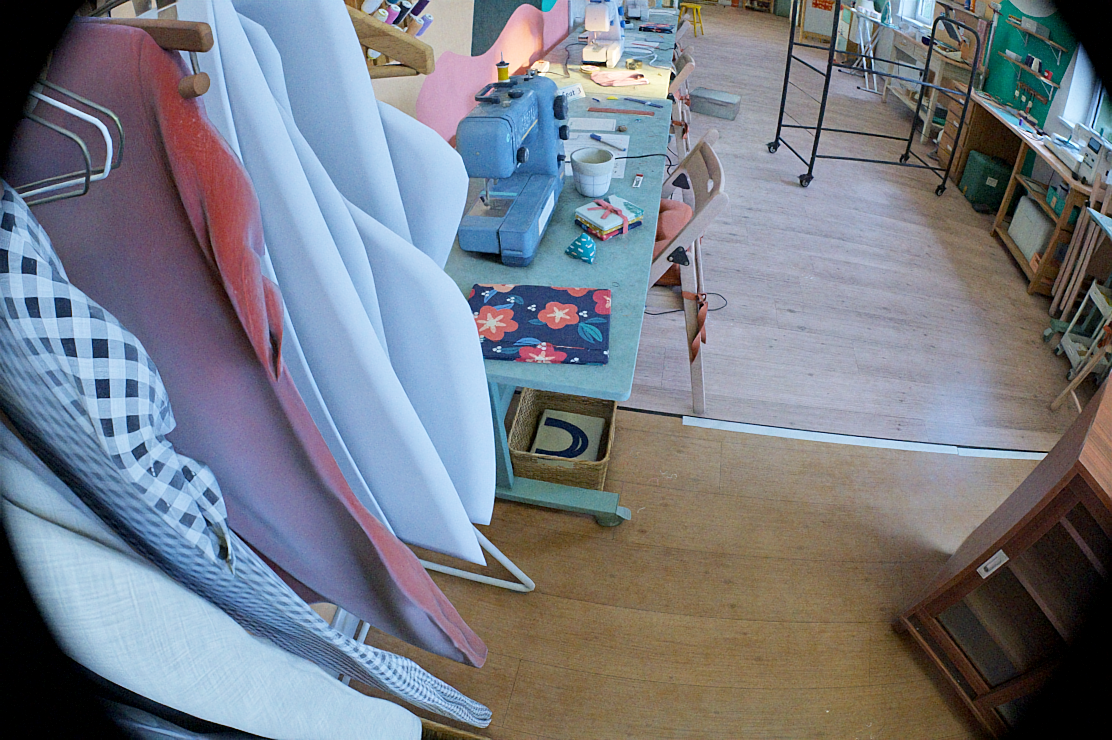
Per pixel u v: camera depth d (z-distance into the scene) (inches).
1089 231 64.04
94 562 4.37
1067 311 72.66
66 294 4.07
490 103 36.28
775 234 96.80
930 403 65.30
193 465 6.61
